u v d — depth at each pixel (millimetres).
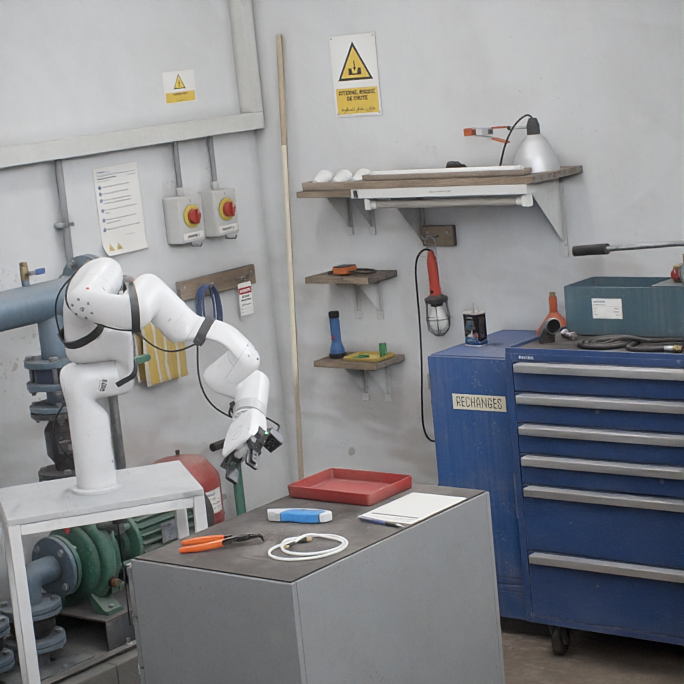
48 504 4098
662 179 5374
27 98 5515
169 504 4090
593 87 5462
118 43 5817
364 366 6034
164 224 6013
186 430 6128
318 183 6027
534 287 5740
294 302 6288
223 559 3583
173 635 3622
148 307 3866
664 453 4863
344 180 6024
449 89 5799
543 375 5064
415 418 6155
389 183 5653
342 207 6135
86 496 4138
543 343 5176
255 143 6370
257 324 6407
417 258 5871
